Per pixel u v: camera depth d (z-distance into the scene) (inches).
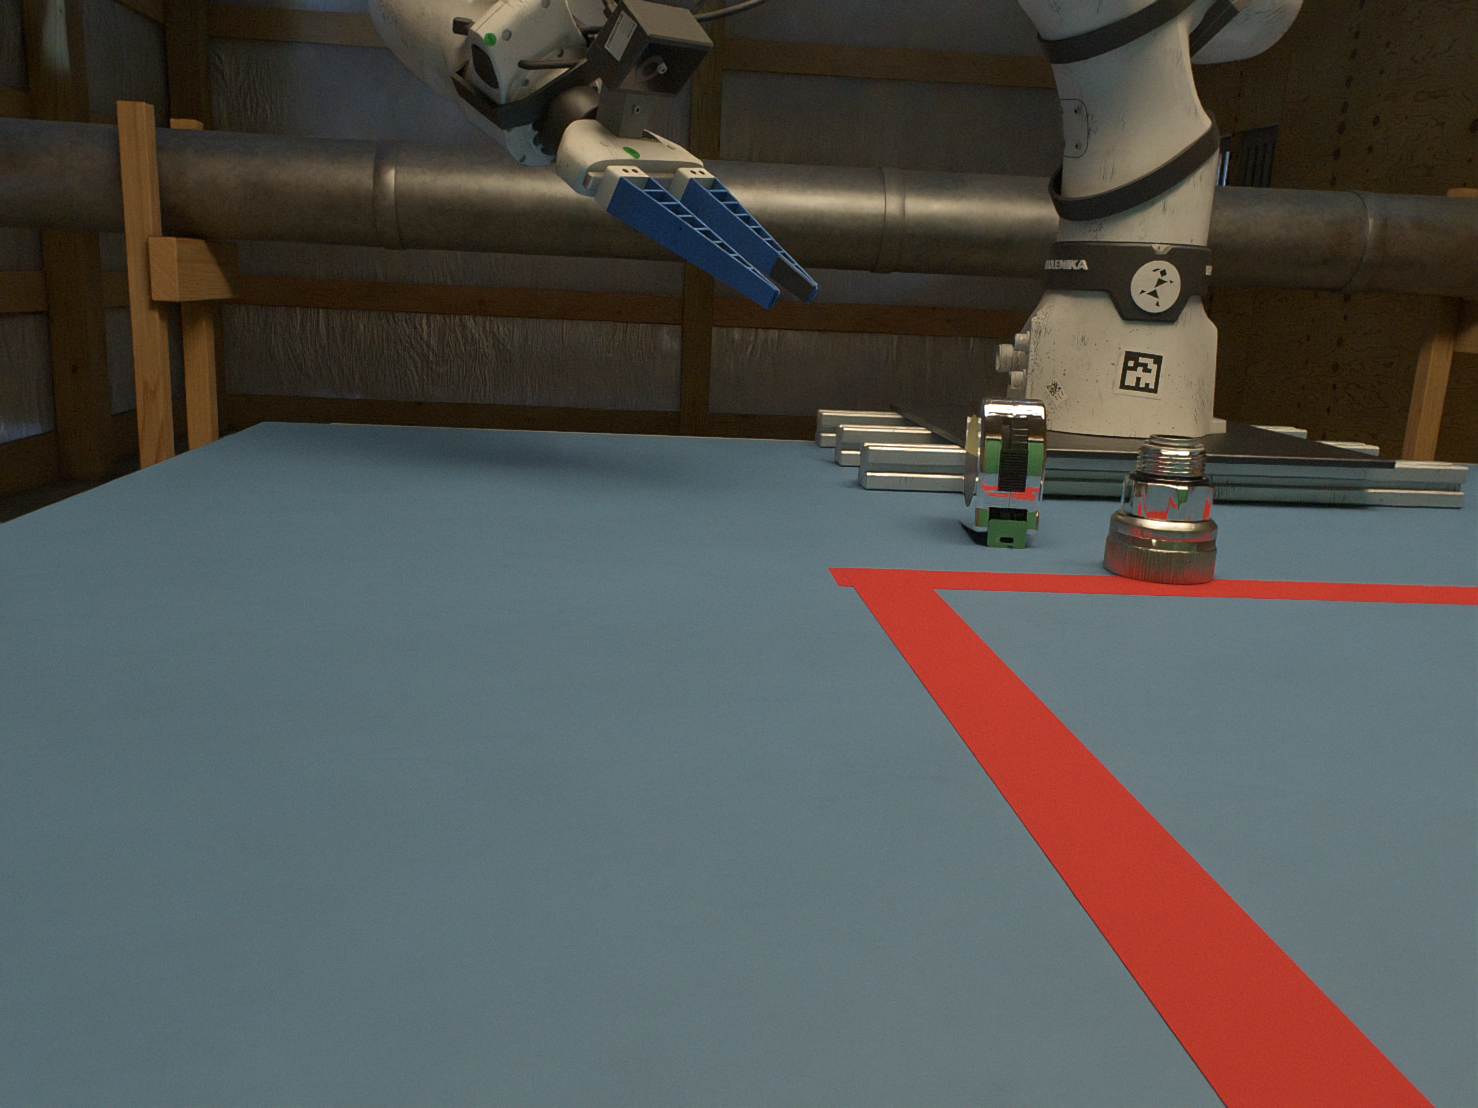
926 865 11.98
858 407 252.40
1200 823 13.26
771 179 73.89
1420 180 160.07
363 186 71.75
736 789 13.55
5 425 170.02
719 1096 8.47
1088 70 34.75
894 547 26.55
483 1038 8.99
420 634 18.71
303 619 19.21
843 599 21.96
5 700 15.24
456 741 14.56
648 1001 9.53
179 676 16.37
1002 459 26.62
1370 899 11.75
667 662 17.90
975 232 74.82
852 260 75.88
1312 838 13.03
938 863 12.04
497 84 31.08
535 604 20.68
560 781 13.55
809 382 249.90
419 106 233.16
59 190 70.78
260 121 232.27
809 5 234.41
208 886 10.97
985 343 251.44
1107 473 34.38
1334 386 177.88
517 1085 8.49
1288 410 190.06
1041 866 12.08
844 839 12.46
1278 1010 9.81
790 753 14.66
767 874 11.65
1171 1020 9.60
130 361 207.99
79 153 70.53
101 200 71.24
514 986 9.65
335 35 228.84
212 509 27.19
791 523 28.67
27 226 73.18
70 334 178.98
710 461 37.81
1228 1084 8.86
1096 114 35.31
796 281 30.94
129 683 16.02
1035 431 26.78
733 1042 9.07
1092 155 35.77
